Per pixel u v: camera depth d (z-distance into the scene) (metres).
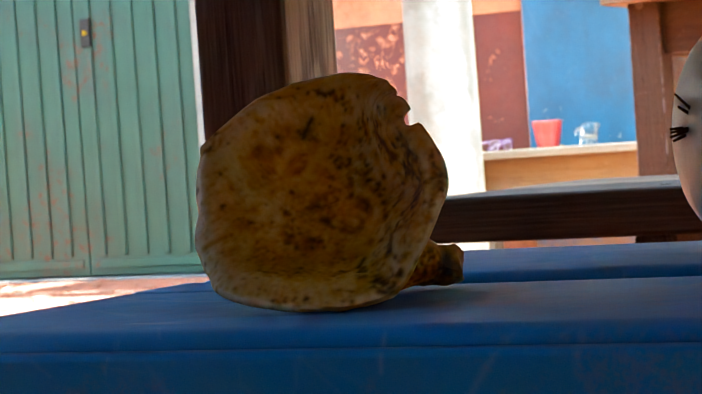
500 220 1.244
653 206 1.193
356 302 0.413
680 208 1.185
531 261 0.544
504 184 7.048
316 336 0.384
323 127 0.448
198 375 0.392
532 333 0.363
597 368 0.353
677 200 1.186
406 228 0.419
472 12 7.308
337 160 0.443
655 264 0.497
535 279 0.508
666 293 0.407
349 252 0.428
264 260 0.429
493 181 7.068
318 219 0.436
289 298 0.416
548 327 0.362
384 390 0.373
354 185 0.438
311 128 0.448
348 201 0.437
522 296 0.425
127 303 0.487
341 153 0.444
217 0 1.024
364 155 0.441
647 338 0.352
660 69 3.345
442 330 0.372
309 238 0.433
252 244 0.433
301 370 0.381
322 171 0.443
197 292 0.510
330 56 1.046
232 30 1.021
